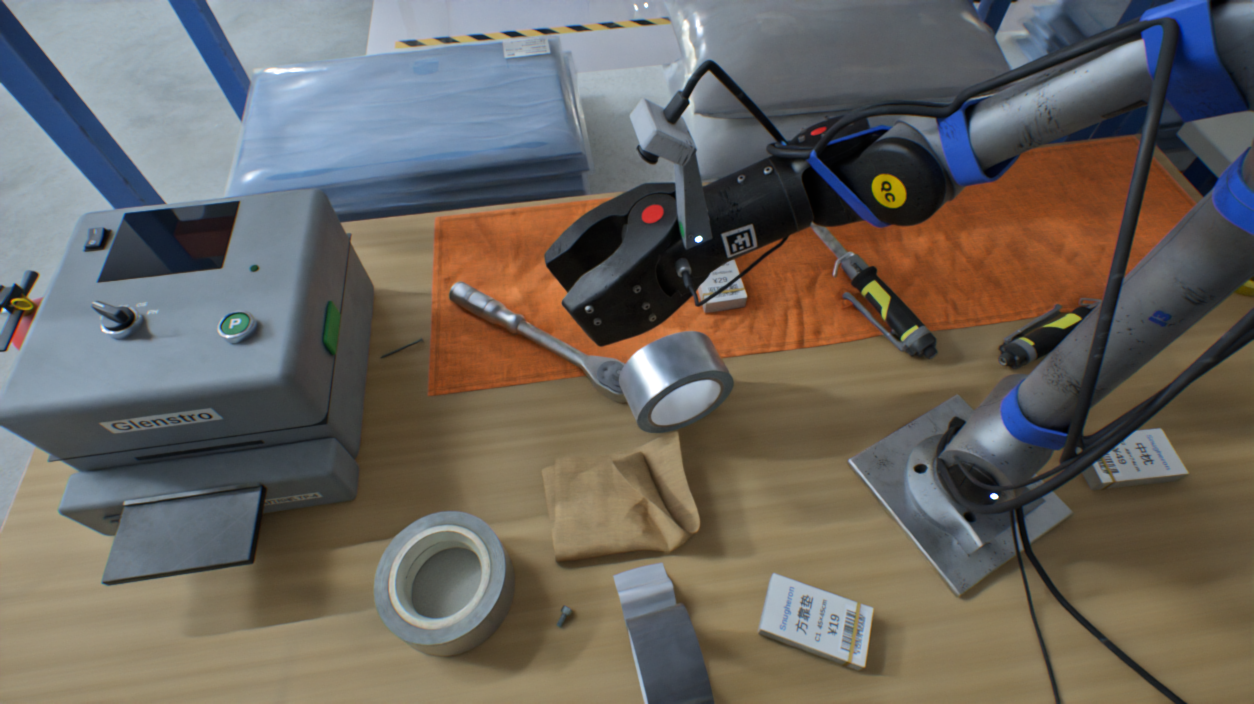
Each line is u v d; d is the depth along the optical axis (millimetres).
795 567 626
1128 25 326
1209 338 773
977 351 764
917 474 653
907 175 443
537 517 654
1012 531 604
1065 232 868
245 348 566
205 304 593
